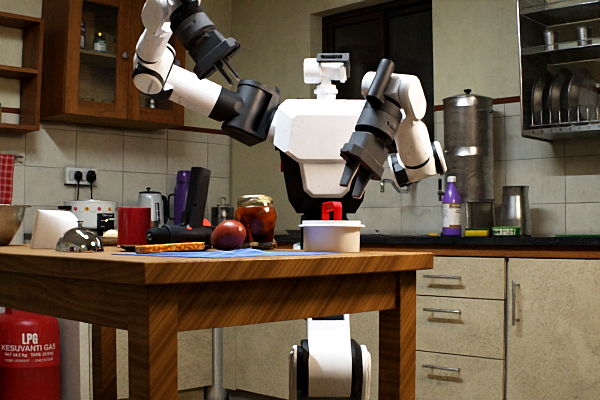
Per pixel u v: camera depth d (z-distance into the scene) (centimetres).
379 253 156.9
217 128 493.9
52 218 174.4
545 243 286.4
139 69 205.3
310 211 217.4
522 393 292.6
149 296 117.0
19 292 147.7
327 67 216.3
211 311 126.3
